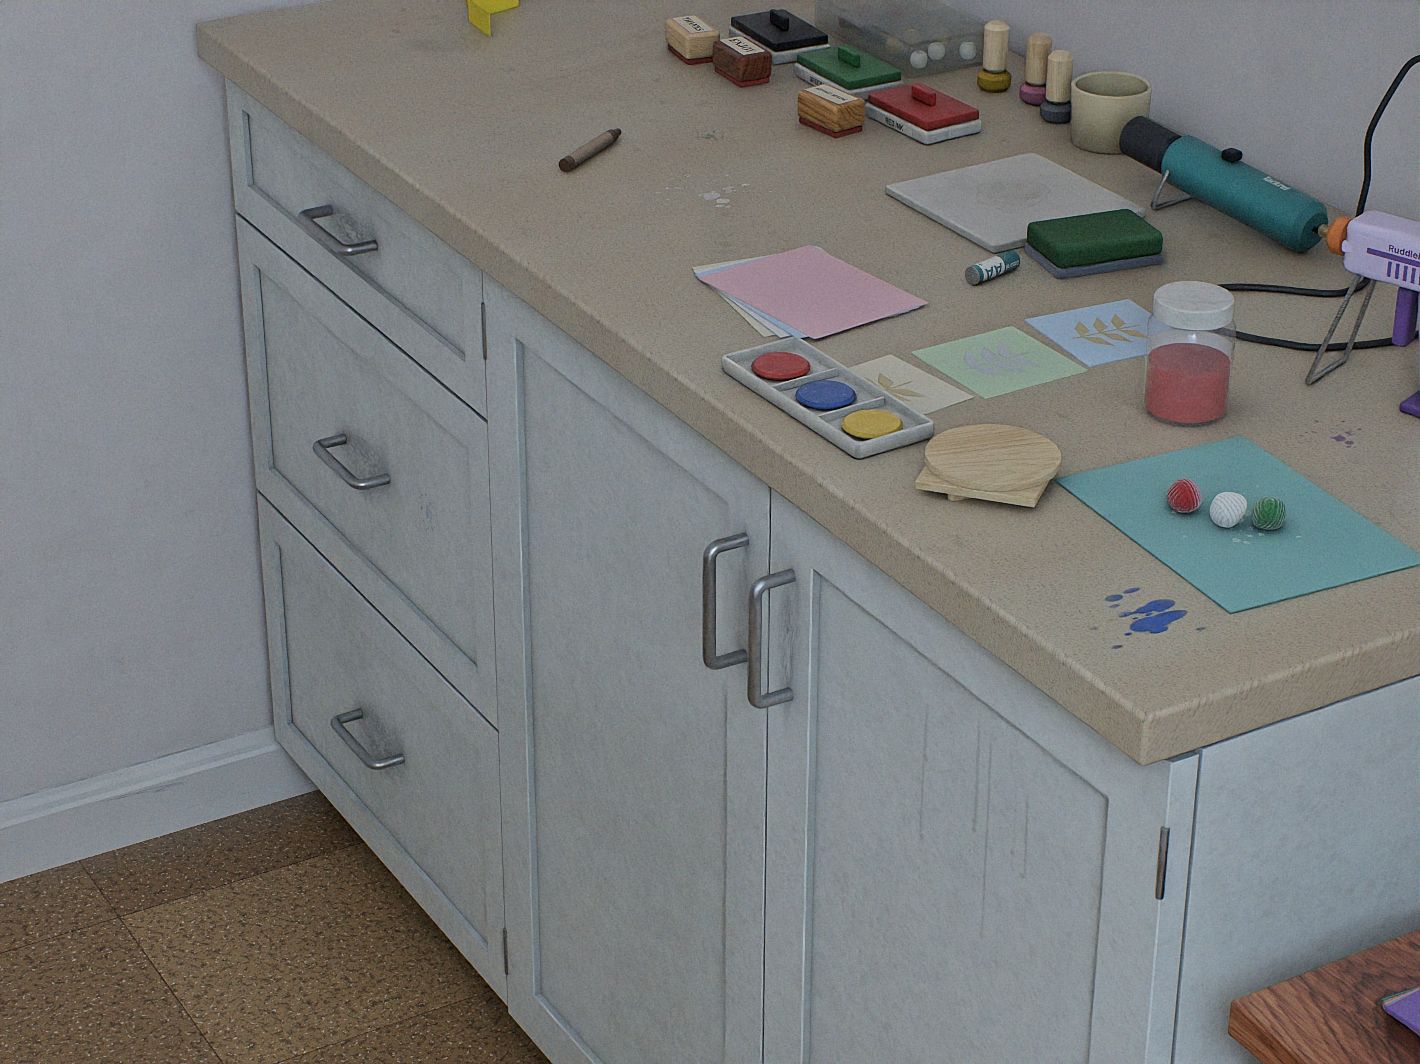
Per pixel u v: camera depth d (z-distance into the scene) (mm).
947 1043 2073
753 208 2406
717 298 2245
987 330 2195
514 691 2584
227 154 2948
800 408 2049
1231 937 1835
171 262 2965
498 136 2550
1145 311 2224
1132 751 1734
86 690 3115
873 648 2033
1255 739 1771
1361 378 2124
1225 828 1790
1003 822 1938
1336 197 2436
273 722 3253
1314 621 1814
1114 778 1800
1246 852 1809
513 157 2506
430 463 2650
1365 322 2210
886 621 1995
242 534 3135
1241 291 2261
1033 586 1851
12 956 3028
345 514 2867
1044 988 1943
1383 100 2247
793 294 2243
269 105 2698
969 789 1966
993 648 1840
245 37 2778
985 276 2267
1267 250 2332
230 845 3206
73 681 3103
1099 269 2288
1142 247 2293
